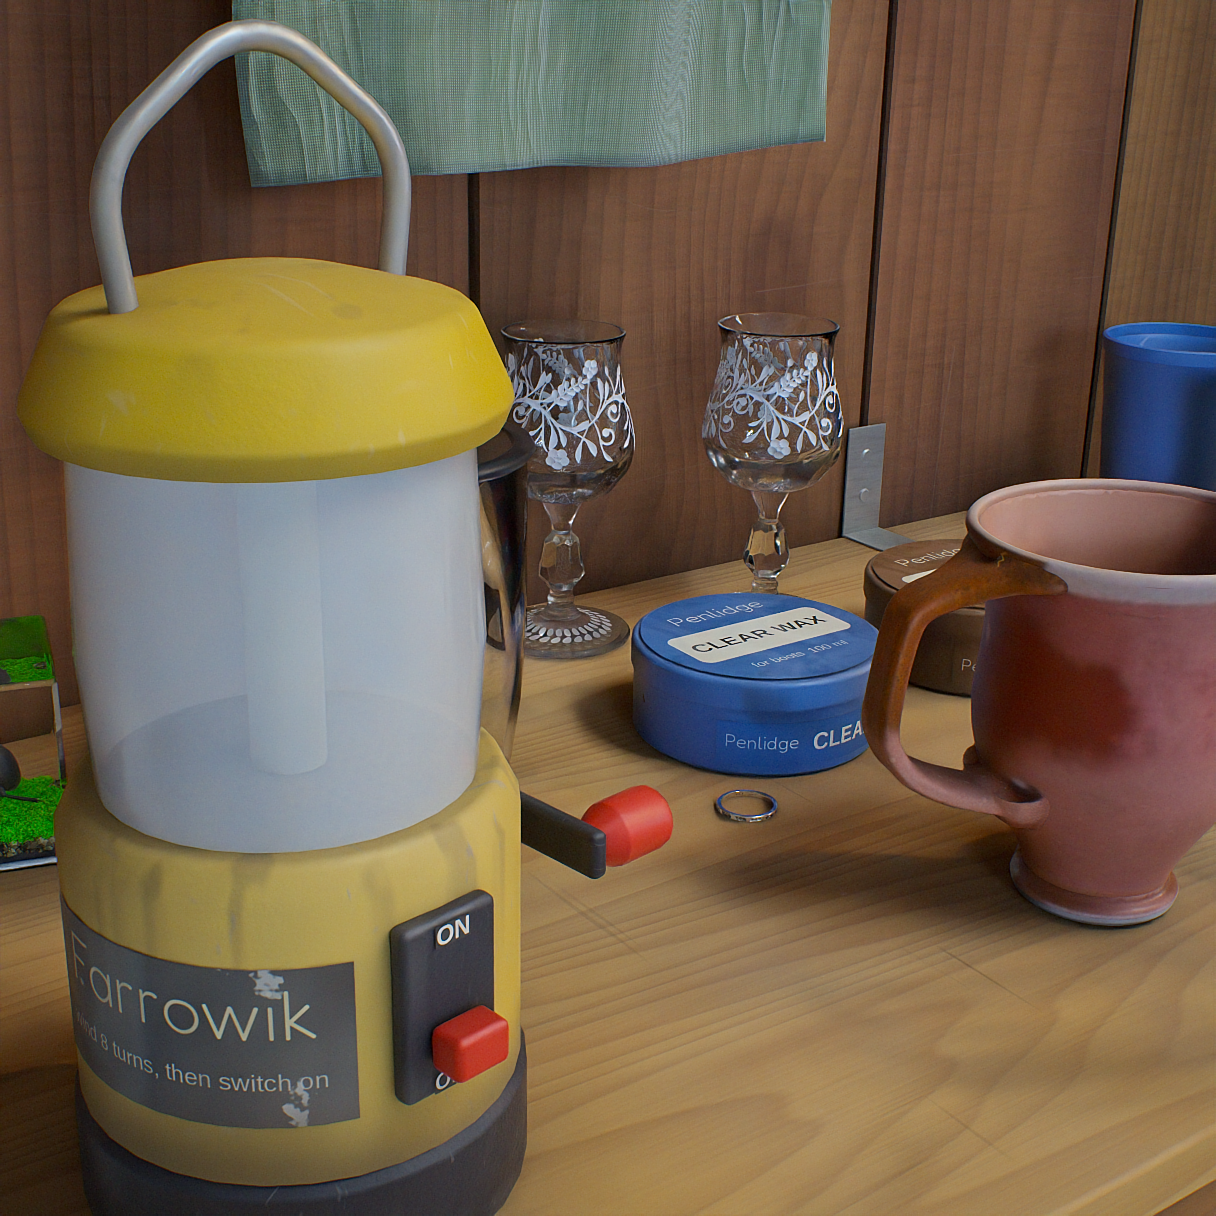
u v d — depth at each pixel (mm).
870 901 515
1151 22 871
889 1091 427
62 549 626
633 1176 396
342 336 299
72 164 588
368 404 299
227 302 307
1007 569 460
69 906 346
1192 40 893
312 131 538
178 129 605
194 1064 334
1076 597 452
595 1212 384
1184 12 883
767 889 521
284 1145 340
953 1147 407
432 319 314
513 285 702
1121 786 467
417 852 333
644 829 397
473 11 550
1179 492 516
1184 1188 415
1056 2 829
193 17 596
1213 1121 418
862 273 810
